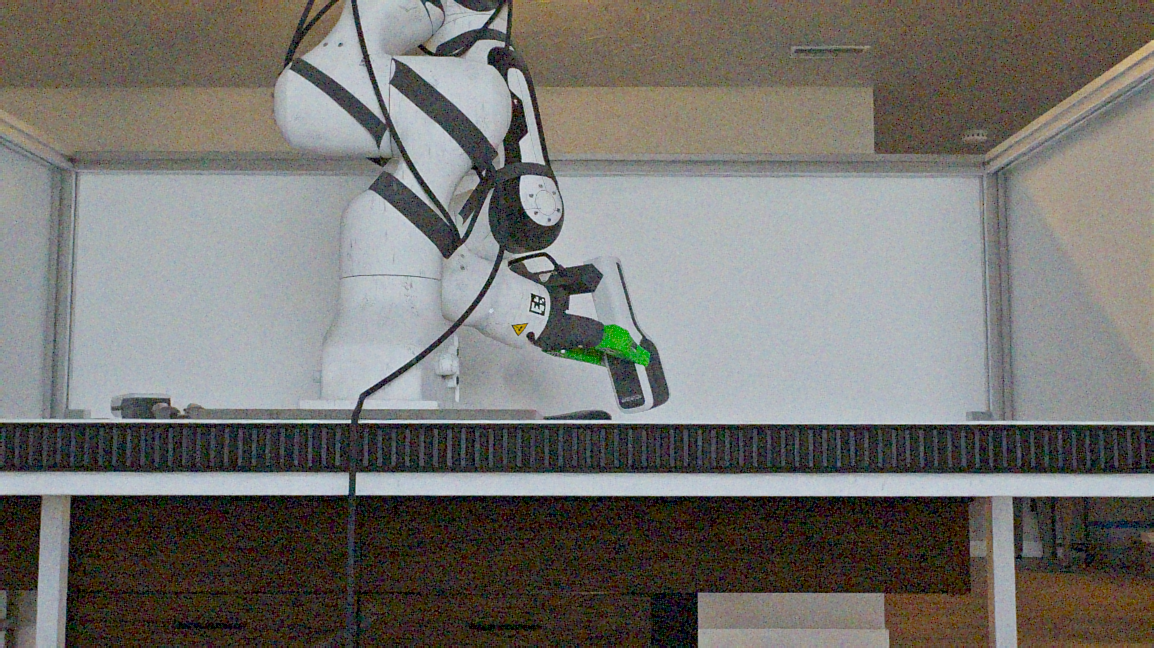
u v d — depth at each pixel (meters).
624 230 2.424
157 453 1.076
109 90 5.053
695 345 2.403
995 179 2.407
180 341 2.398
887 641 4.791
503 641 2.476
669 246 2.422
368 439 1.077
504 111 1.290
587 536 2.507
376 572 2.506
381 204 1.246
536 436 1.077
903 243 2.425
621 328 1.546
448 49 1.485
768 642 4.796
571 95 5.027
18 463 1.072
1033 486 1.115
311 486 1.111
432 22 1.340
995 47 4.509
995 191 2.405
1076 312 2.061
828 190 2.434
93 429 1.075
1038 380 2.227
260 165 2.391
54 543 2.310
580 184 2.432
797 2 4.046
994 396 2.357
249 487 1.111
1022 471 1.076
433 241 1.270
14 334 2.225
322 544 2.512
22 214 2.256
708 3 4.057
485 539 2.509
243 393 2.389
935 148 6.088
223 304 2.405
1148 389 1.804
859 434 1.079
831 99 5.012
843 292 2.415
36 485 1.110
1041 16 4.176
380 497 2.508
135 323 2.401
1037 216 2.234
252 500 2.519
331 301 2.407
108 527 2.521
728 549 2.502
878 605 4.818
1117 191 1.908
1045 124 2.117
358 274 1.246
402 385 1.155
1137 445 1.079
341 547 2.511
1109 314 1.935
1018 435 1.083
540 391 2.393
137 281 2.408
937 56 4.617
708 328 2.407
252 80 4.946
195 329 2.400
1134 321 1.849
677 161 2.406
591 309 2.409
